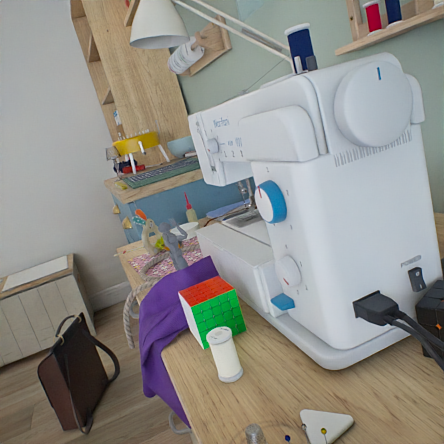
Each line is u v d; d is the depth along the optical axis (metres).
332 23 0.853
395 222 0.384
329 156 0.349
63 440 1.556
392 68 0.328
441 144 0.702
